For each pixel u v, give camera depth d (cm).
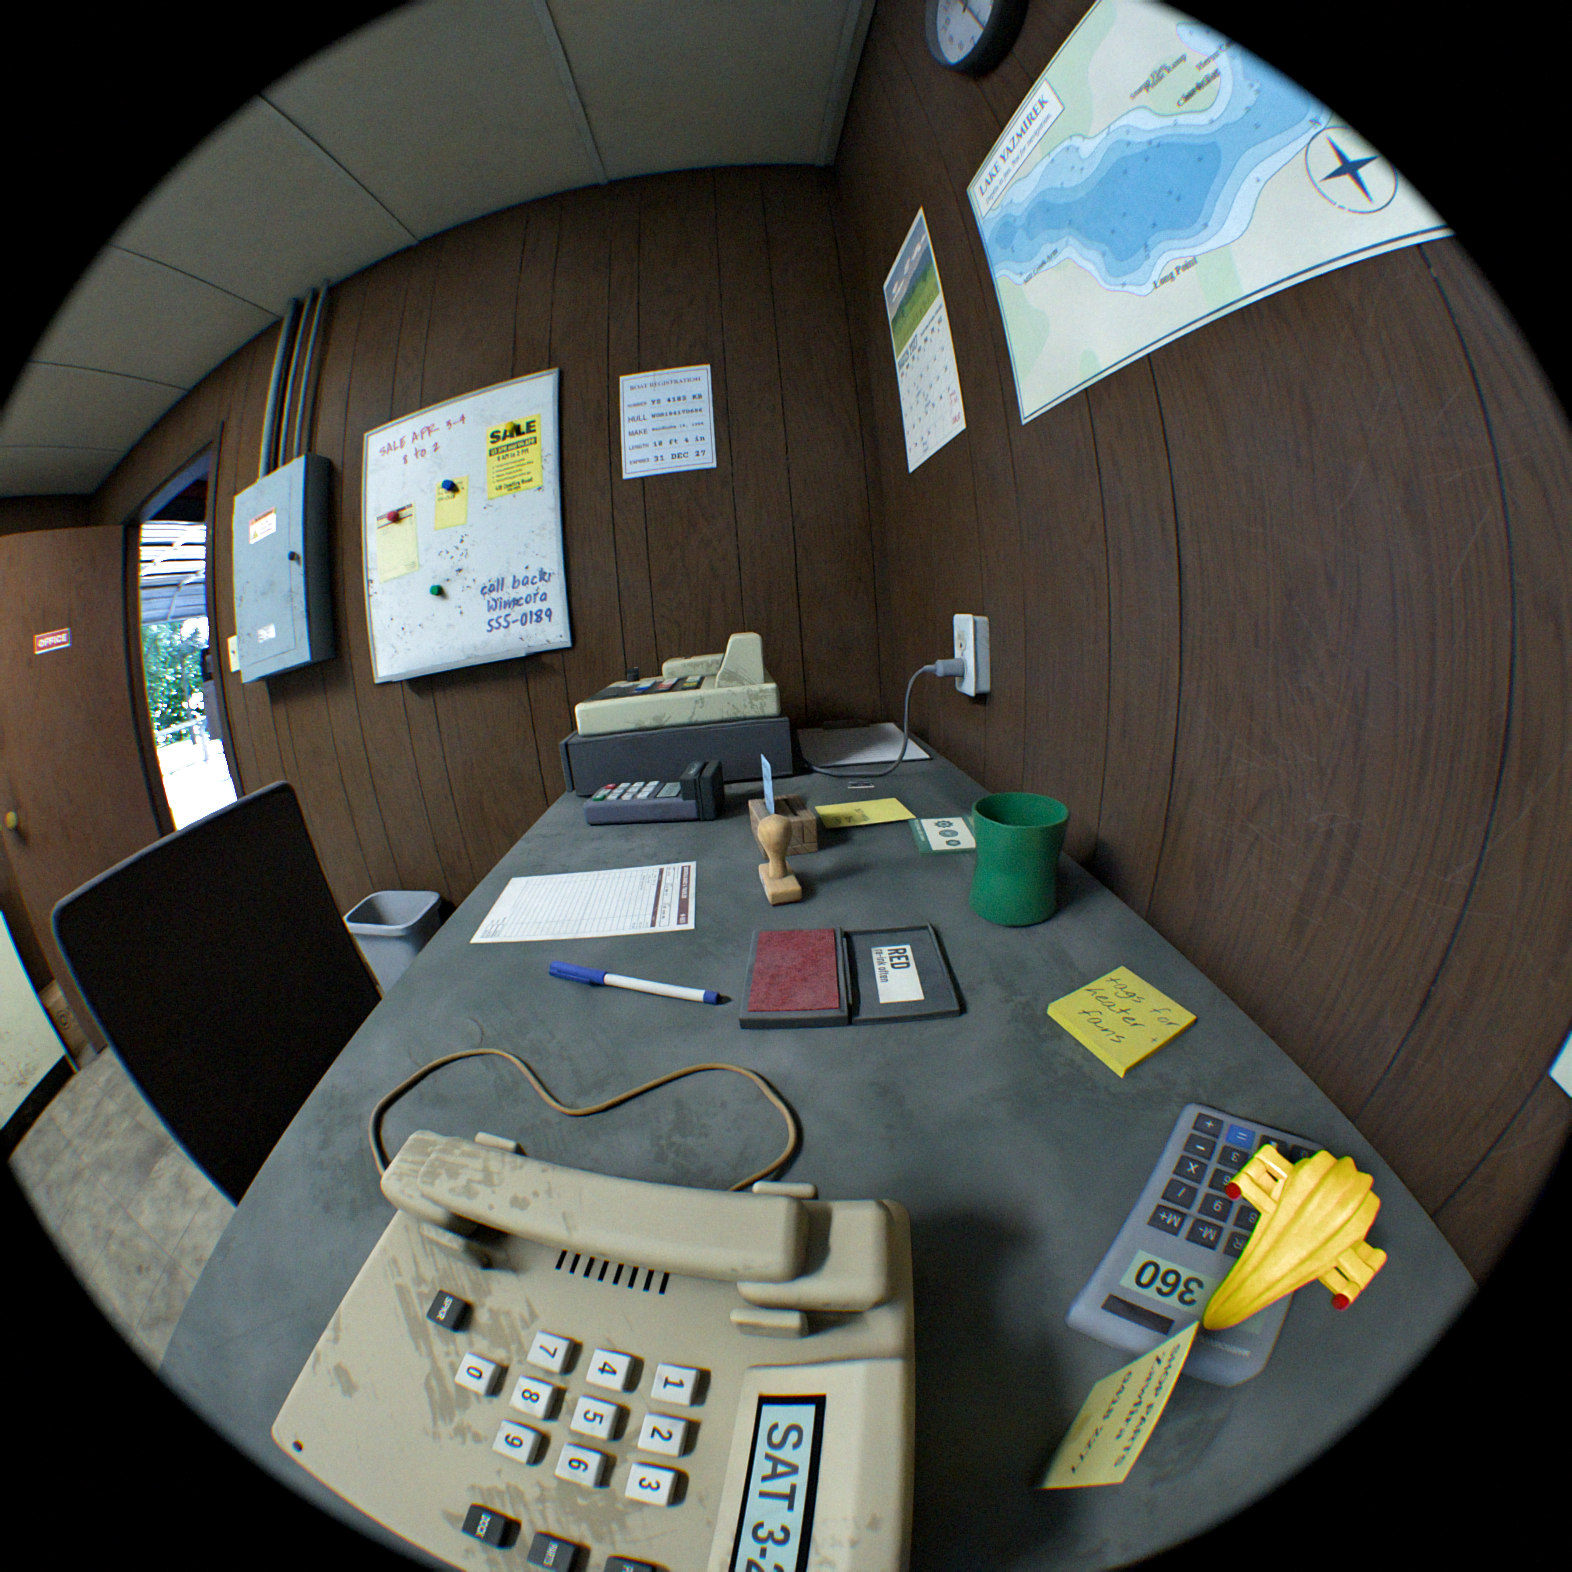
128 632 100.6
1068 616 50.7
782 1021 33.2
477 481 105.8
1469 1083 6.6
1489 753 8.8
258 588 96.0
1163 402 27.9
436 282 84.8
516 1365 8.9
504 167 60.4
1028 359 44.1
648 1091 28.3
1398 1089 11.8
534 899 52.4
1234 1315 7.1
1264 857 26.9
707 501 113.3
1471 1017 8.0
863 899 49.2
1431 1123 8.3
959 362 60.7
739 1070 29.6
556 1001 36.6
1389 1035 13.8
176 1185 41.1
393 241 71.4
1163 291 21.8
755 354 102.8
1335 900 20.1
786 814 60.4
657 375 102.8
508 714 124.1
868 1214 14.2
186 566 364.2
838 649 125.0
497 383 99.0
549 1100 26.6
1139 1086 23.4
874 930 43.0
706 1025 34.2
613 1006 36.2
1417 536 11.1
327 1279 11.1
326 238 53.6
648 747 83.3
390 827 130.0
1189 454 27.5
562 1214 13.2
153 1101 18.9
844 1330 11.4
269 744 119.5
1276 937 25.1
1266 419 19.0
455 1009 34.8
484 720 124.0
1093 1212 16.8
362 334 86.2
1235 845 29.9
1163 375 26.6
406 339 90.0
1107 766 47.1
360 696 118.9
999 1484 5.2
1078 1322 11.1
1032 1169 20.3
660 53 32.5
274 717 117.4
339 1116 22.2
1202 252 15.9
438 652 117.1
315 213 41.1
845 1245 13.1
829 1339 11.1
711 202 85.9
